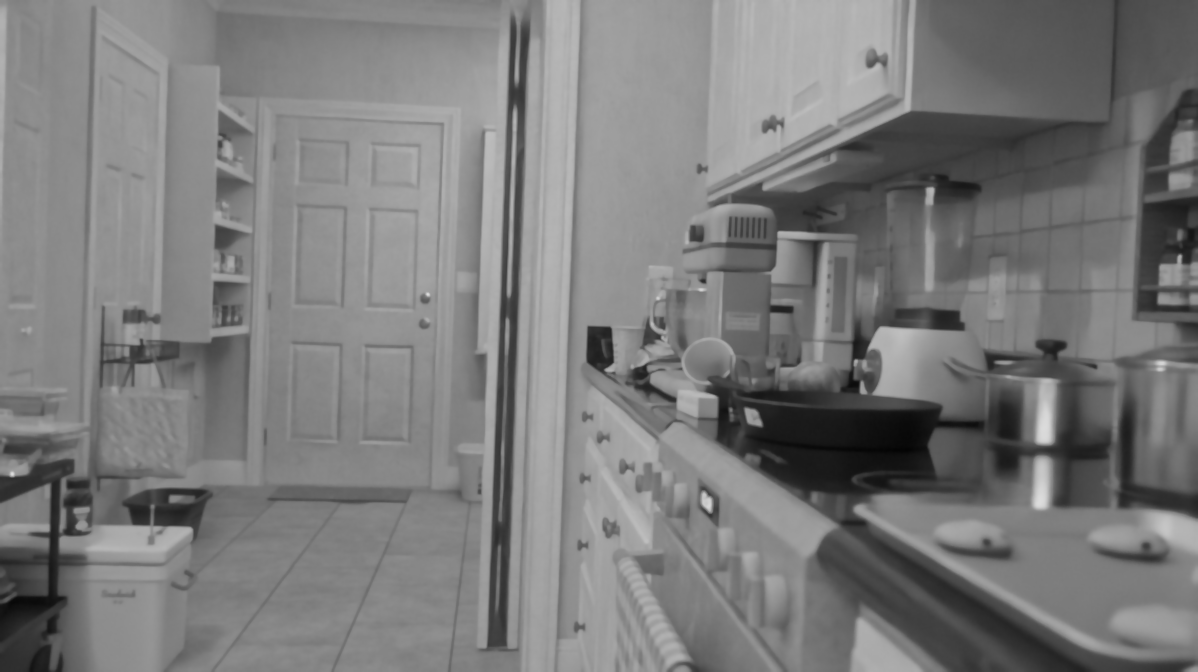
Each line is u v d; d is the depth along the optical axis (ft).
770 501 3.326
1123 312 5.256
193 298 17.530
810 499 3.141
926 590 2.193
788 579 2.933
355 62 20.594
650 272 10.434
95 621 10.165
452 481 20.918
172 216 17.468
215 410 20.538
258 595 13.164
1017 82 5.395
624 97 10.383
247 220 20.260
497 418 11.835
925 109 5.358
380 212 20.736
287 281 20.594
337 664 10.822
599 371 8.981
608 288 10.418
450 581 14.168
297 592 13.363
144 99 16.532
